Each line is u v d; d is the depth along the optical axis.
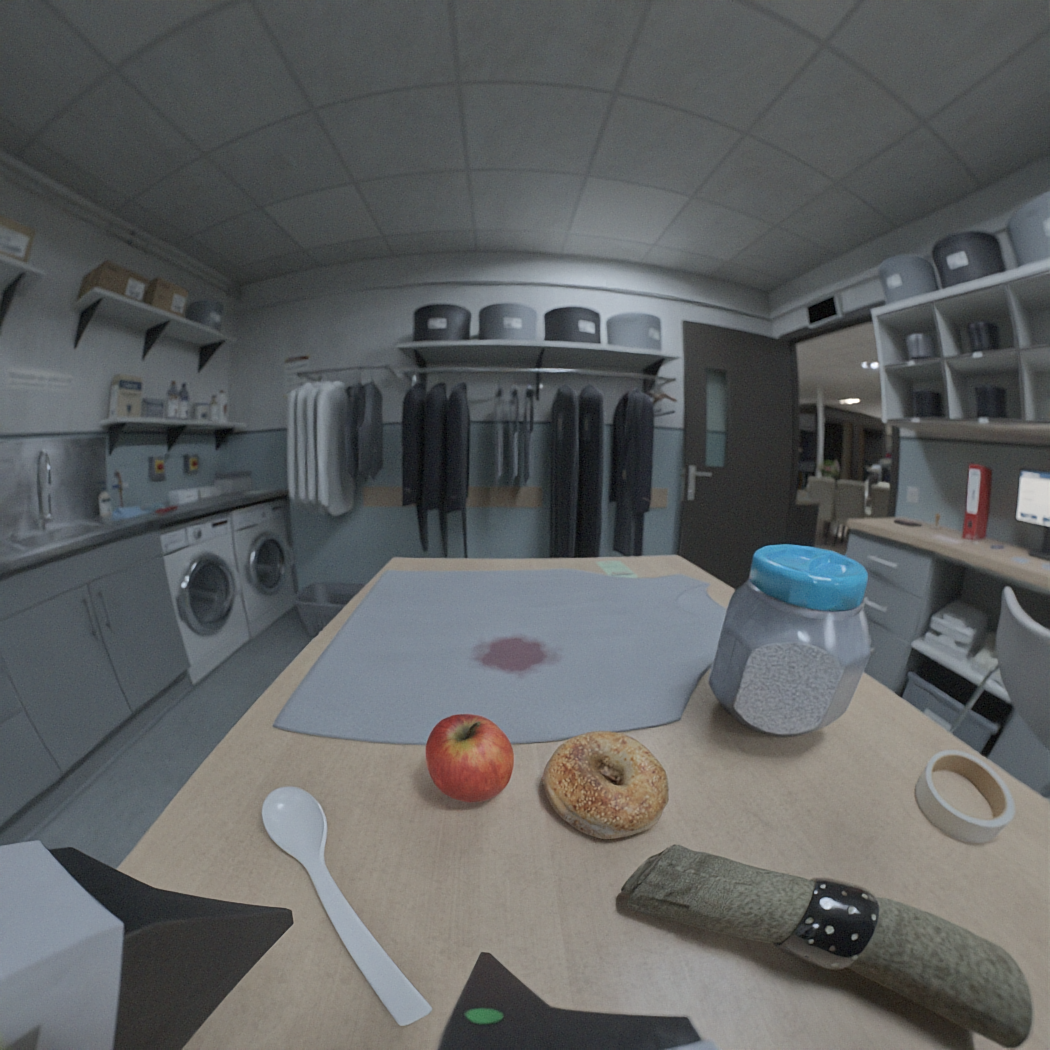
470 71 0.681
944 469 0.970
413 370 2.009
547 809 0.208
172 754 0.822
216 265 1.721
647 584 0.668
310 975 0.052
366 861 0.149
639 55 0.531
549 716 0.314
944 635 0.667
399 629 0.485
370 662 0.394
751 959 0.054
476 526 2.488
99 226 0.612
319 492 1.877
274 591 2.134
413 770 0.242
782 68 0.359
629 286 2.250
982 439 0.689
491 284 2.257
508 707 0.327
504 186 1.487
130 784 0.552
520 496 2.450
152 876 0.062
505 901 0.130
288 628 2.127
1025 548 0.435
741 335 2.176
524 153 1.217
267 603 2.099
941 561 0.766
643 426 1.857
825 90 0.354
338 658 0.394
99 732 0.565
